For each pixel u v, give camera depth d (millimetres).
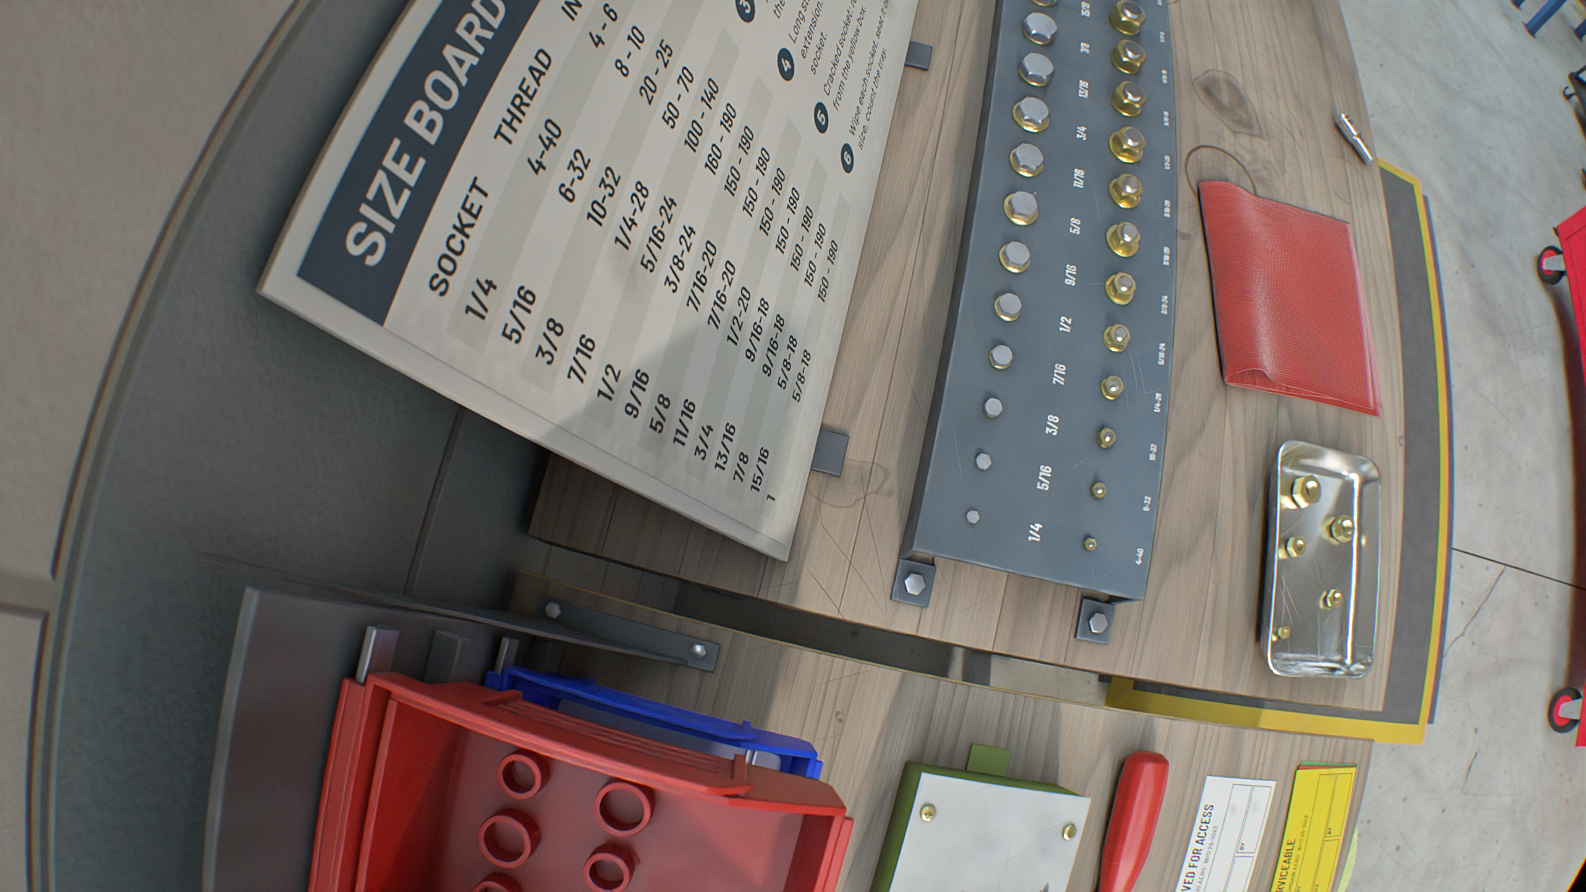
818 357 447
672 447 338
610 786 235
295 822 164
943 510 414
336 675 183
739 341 375
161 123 127
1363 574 434
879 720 425
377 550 287
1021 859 359
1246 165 531
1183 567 450
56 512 118
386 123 199
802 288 424
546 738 184
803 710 426
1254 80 558
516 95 241
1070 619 441
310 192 182
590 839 242
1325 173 536
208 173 149
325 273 190
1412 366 1471
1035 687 1293
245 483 194
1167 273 455
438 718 226
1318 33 585
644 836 243
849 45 449
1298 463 457
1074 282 450
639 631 431
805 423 440
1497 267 1582
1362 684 430
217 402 175
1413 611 1321
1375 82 1722
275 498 211
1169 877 399
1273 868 398
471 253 235
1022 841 362
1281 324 489
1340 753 418
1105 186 469
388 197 205
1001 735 424
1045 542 411
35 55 83
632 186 299
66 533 122
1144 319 446
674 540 448
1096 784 416
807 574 445
